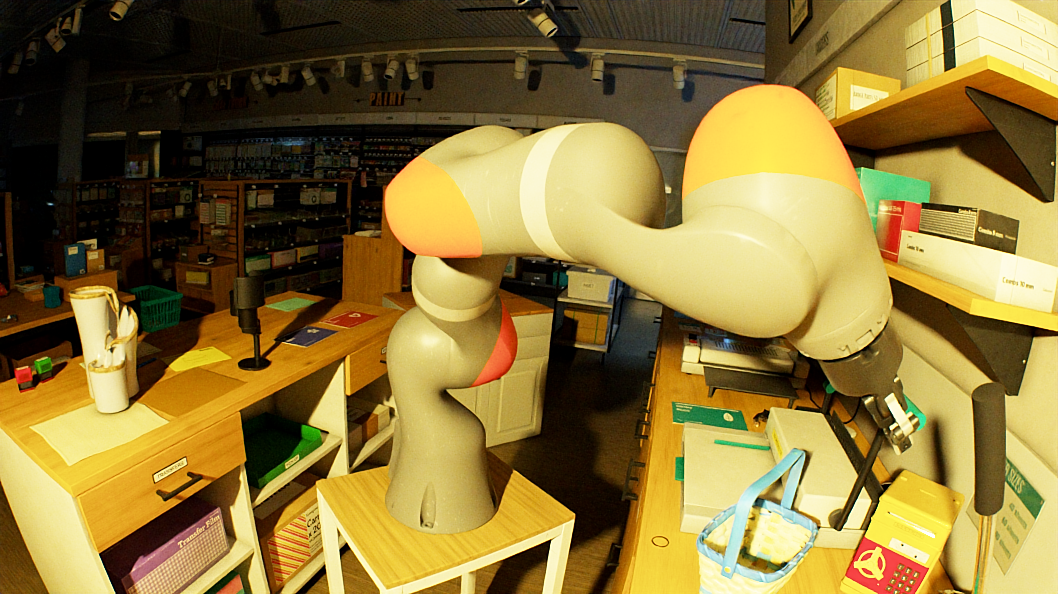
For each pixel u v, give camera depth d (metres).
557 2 5.248
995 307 0.499
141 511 0.921
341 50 7.643
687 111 6.351
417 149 7.329
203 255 4.501
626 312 6.372
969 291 0.579
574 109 6.794
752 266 0.288
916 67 0.699
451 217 0.534
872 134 1.161
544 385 3.053
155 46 6.560
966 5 0.481
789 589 0.693
